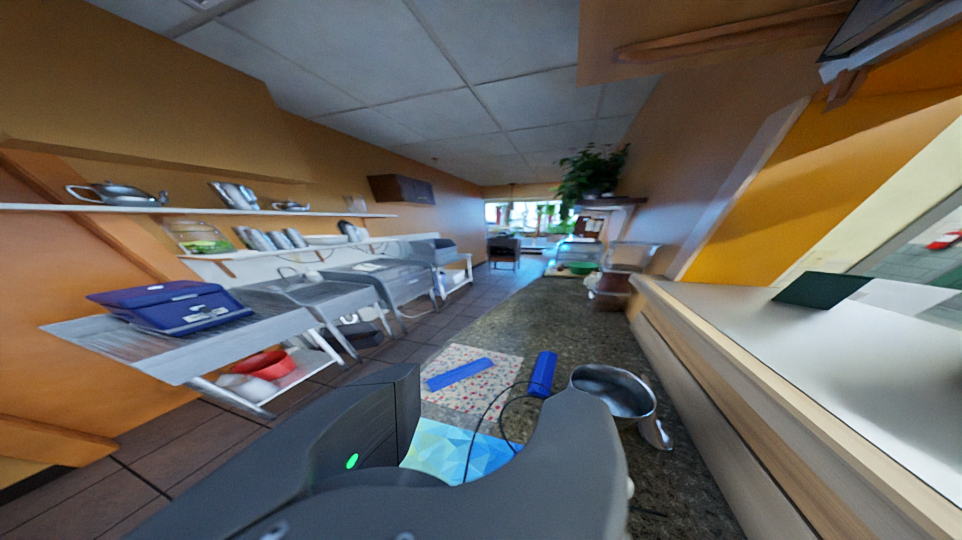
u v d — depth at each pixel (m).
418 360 1.510
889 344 0.221
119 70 0.662
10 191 0.698
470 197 3.566
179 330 0.780
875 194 0.726
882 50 0.190
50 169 0.695
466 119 1.321
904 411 0.144
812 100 0.256
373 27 0.690
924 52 0.180
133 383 0.993
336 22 0.672
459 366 0.461
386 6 0.623
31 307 0.763
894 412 0.144
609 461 0.054
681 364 0.365
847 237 0.817
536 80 0.958
